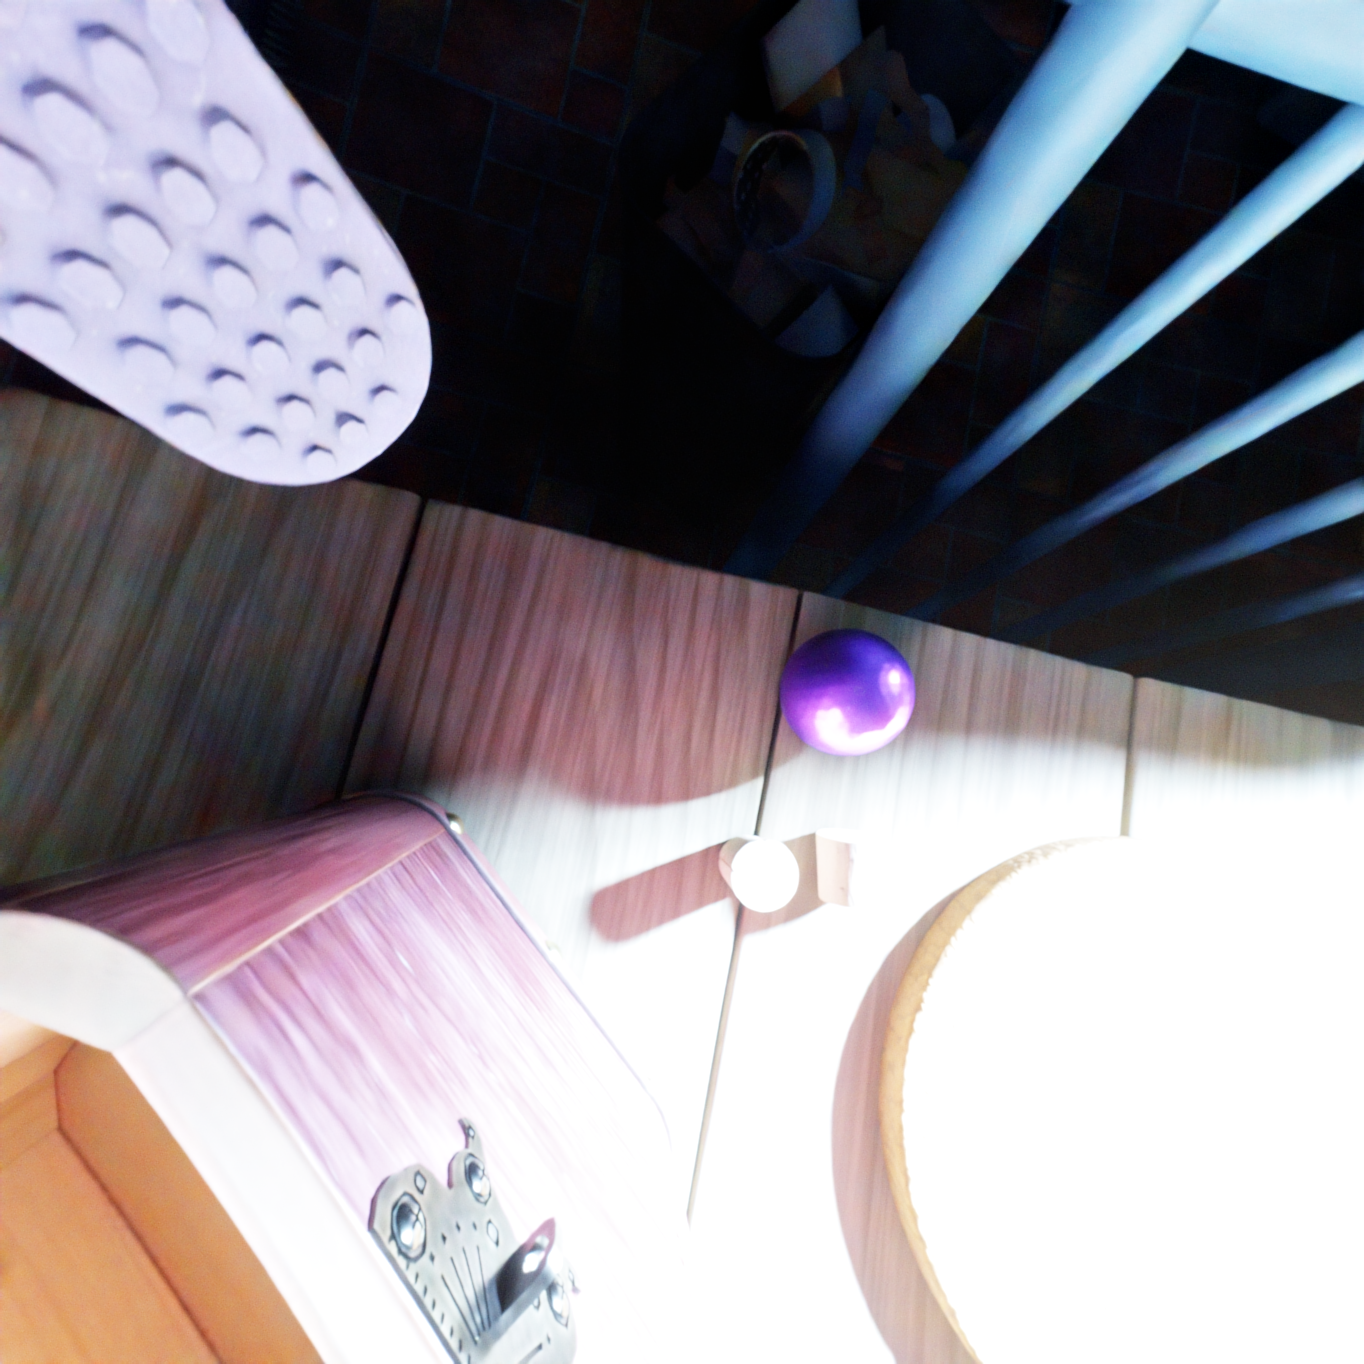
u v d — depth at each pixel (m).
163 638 0.185
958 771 0.214
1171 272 0.187
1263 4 0.137
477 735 0.194
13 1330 0.137
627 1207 0.116
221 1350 0.163
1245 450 1.174
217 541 0.190
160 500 0.189
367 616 0.193
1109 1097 0.194
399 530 0.198
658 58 1.106
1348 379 0.202
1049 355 1.145
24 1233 0.147
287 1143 0.061
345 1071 0.072
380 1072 0.078
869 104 0.562
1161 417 1.161
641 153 0.546
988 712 0.218
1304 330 1.216
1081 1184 0.190
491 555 0.201
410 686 0.193
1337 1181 0.201
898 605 1.048
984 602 1.070
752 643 0.209
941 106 0.594
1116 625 1.100
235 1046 0.061
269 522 0.193
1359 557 1.174
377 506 0.198
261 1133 0.060
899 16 0.606
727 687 0.206
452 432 0.980
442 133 1.036
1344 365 0.200
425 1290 0.062
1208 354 1.187
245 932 0.073
